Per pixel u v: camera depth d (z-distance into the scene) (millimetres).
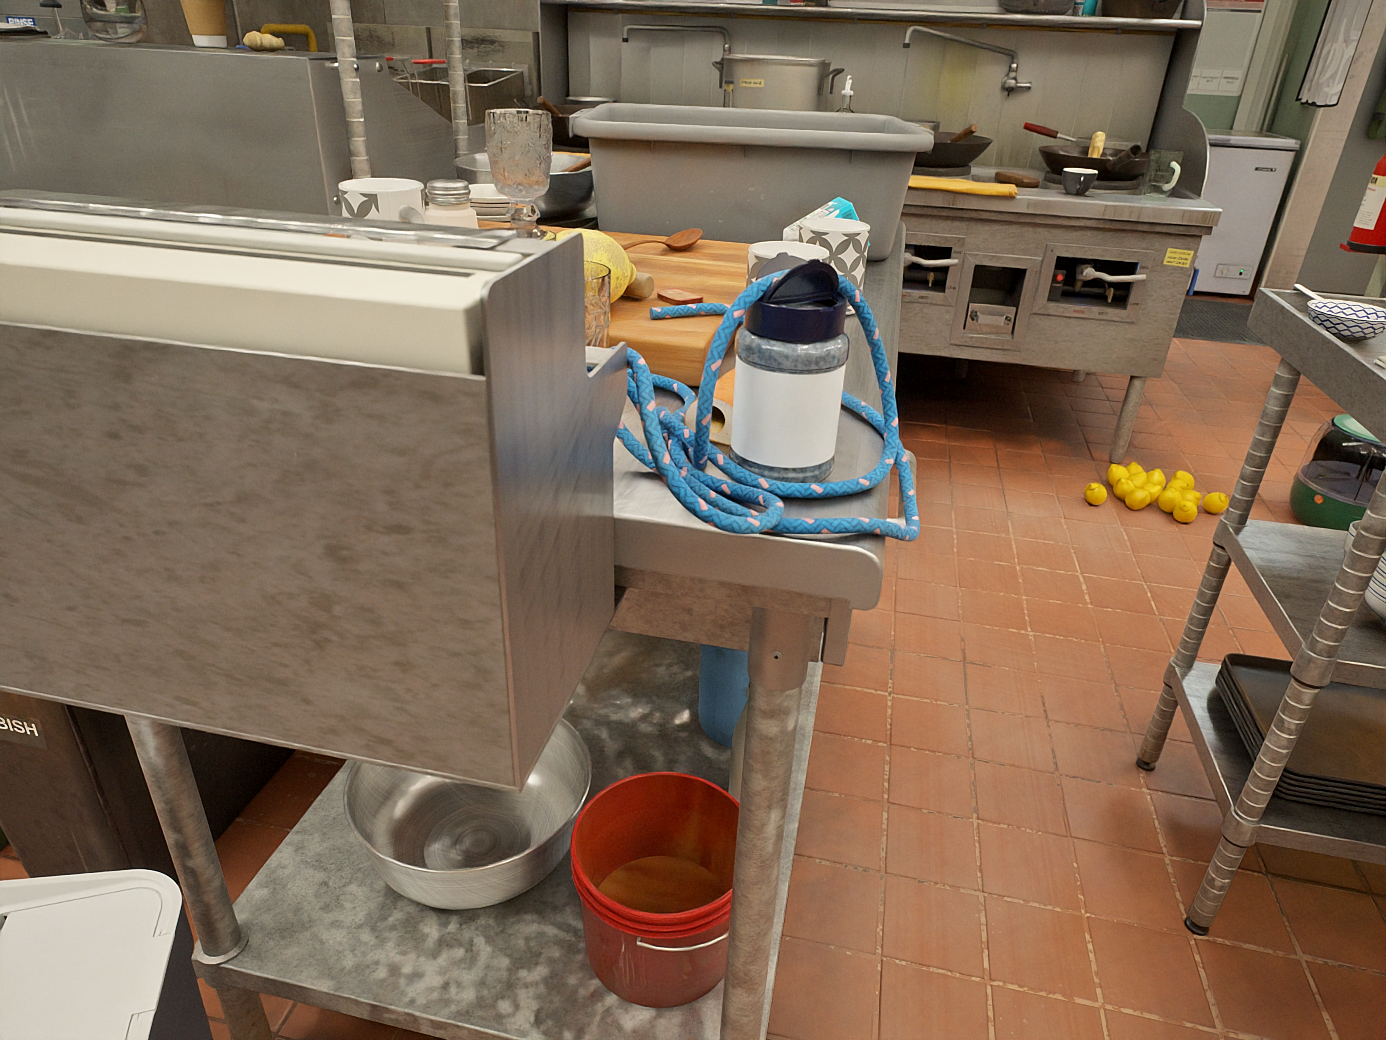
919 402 3418
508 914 1105
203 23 1334
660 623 752
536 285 401
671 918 913
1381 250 3705
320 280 390
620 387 559
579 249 451
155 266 400
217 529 437
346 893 1123
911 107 3436
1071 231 2666
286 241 431
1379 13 4346
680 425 652
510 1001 1007
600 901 940
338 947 1057
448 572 419
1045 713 1851
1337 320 1237
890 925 1392
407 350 377
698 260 1066
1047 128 3204
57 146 1341
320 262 416
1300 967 1355
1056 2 2979
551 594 481
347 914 1096
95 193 1363
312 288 378
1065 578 2325
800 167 1213
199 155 1299
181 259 413
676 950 926
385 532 416
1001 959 1347
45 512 457
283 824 1520
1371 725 1407
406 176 1486
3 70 1305
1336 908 1451
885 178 1218
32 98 1315
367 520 415
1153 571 2371
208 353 392
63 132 1329
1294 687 1184
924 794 1636
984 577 2312
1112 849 1541
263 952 1048
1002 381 3669
